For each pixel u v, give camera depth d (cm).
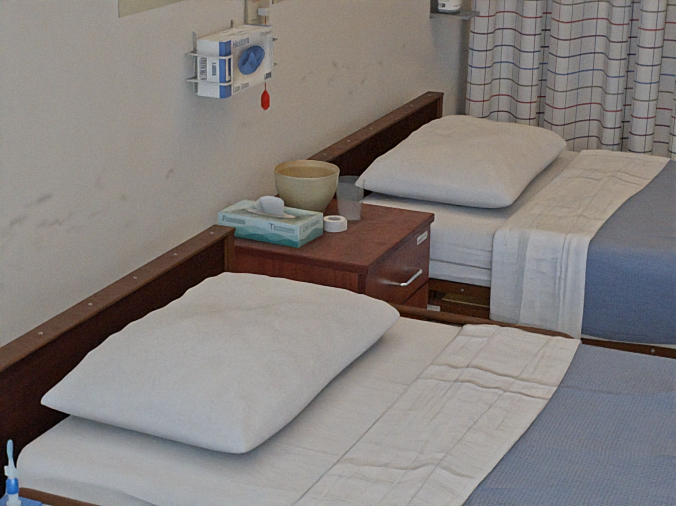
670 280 325.3
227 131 328.7
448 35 468.6
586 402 252.4
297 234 314.2
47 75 258.1
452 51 474.9
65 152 267.3
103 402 235.7
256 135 343.5
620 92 463.5
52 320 252.8
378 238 322.7
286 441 236.7
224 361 237.4
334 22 378.0
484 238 343.4
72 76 265.7
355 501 215.2
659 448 234.5
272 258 313.5
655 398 252.7
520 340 277.4
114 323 266.4
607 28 464.8
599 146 474.9
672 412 248.0
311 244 317.7
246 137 338.5
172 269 284.7
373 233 326.2
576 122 475.0
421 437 236.2
